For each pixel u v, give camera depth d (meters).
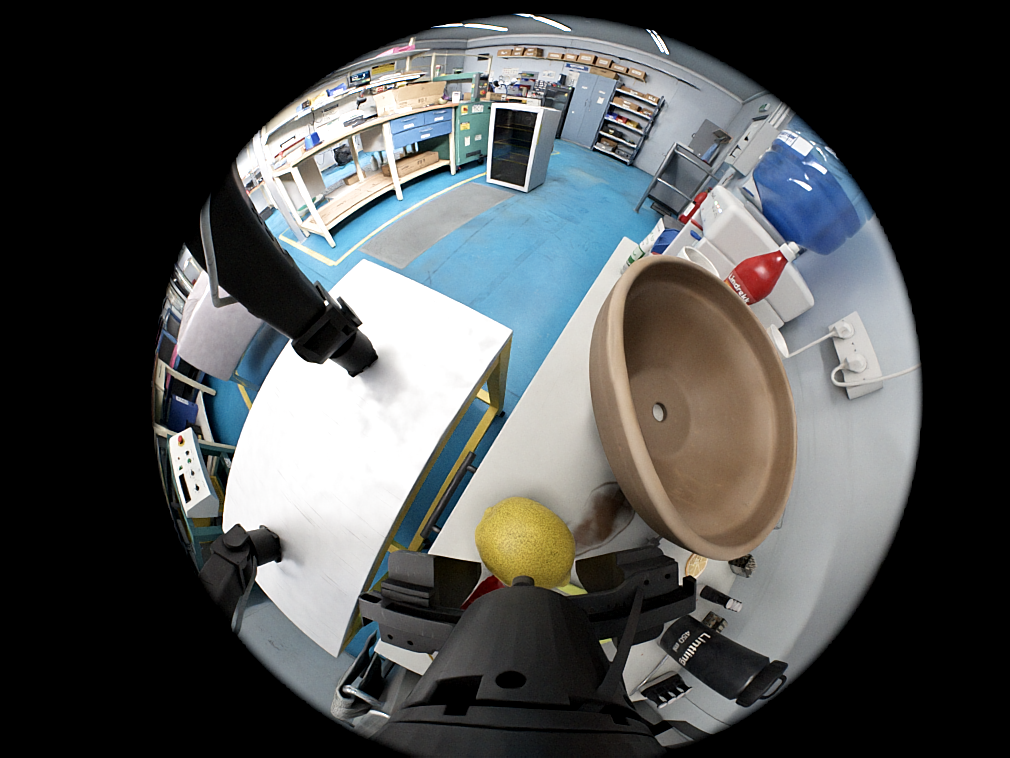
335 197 1.063
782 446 0.150
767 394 0.184
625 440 0.102
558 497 0.205
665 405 0.250
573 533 0.197
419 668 0.109
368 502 0.221
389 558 0.083
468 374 0.295
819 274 0.215
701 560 0.206
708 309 0.205
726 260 0.299
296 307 0.110
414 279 1.090
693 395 0.255
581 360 0.253
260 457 0.182
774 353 0.169
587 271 1.352
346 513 0.208
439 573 0.087
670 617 0.057
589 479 0.216
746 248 0.250
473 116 0.997
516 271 1.232
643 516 0.112
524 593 0.059
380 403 0.260
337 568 0.177
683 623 0.155
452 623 0.063
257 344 0.748
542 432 0.220
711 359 0.234
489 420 0.754
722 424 0.224
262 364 0.738
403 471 0.243
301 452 0.211
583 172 2.066
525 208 1.483
